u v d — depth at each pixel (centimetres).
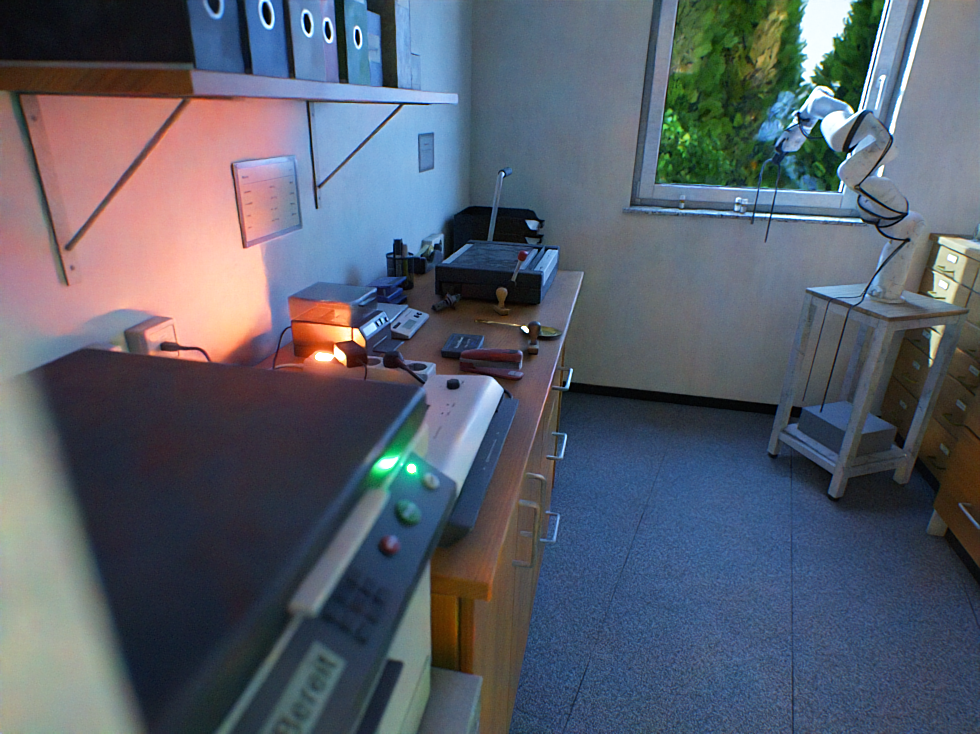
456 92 251.2
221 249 112.7
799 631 175.1
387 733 52.6
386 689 47.7
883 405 282.4
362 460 45.3
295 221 136.7
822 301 229.1
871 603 185.9
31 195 75.4
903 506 232.7
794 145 242.6
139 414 50.9
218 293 113.3
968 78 233.9
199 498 40.4
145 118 91.7
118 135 87.2
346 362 112.9
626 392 312.5
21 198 74.1
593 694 154.6
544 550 204.4
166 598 32.2
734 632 174.2
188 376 58.0
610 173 274.4
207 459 44.8
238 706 31.1
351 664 36.3
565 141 273.2
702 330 293.1
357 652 37.1
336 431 49.1
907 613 182.5
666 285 288.4
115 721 8.8
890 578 196.2
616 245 286.2
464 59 257.5
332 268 157.9
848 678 160.9
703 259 280.3
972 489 191.9
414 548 46.2
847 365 285.1
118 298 90.4
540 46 260.6
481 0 258.6
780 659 166.0
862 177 202.0
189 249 104.3
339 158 155.1
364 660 37.0
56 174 77.8
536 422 105.3
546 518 183.8
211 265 110.4
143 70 56.6
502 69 267.2
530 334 134.1
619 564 199.1
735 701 153.8
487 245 195.2
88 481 41.8
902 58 244.4
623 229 282.7
